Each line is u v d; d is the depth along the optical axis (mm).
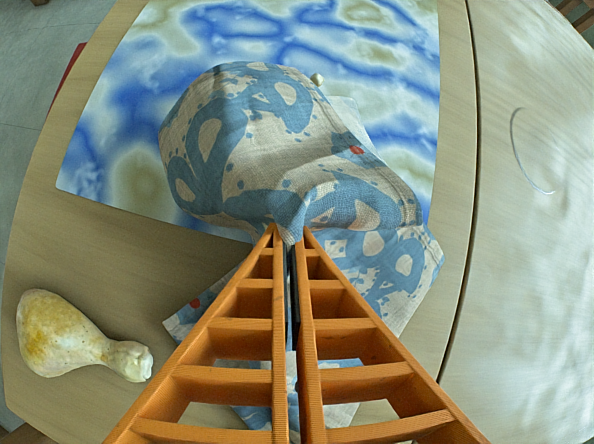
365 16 204
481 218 197
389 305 157
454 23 221
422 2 217
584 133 243
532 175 212
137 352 140
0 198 777
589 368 210
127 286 160
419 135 196
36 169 156
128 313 158
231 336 62
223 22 186
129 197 165
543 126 224
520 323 195
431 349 181
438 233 190
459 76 211
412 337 180
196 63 179
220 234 170
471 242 195
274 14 192
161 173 169
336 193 91
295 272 78
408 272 147
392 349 59
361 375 53
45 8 870
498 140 209
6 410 659
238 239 171
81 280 155
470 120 206
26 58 838
